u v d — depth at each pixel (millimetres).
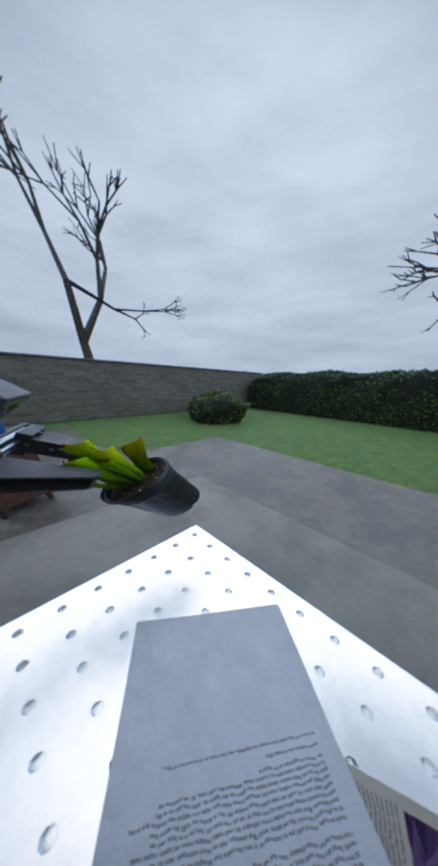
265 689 247
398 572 1054
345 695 245
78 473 181
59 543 1165
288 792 184
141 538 1221
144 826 169
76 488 186
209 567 407
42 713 225
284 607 339
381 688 252
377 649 743
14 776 189
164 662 268
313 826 170
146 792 183
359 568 1070
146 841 163
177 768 194
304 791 185
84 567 1024
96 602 337
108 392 4568
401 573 1049
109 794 182
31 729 214
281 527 1354
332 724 224
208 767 195
